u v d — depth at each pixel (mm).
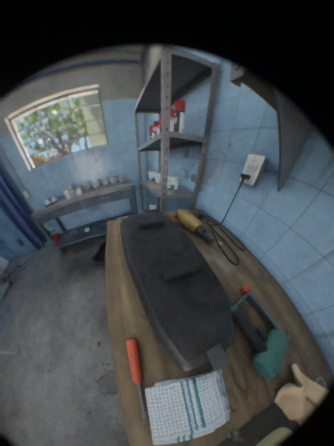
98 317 1026
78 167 1121
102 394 568
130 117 758
